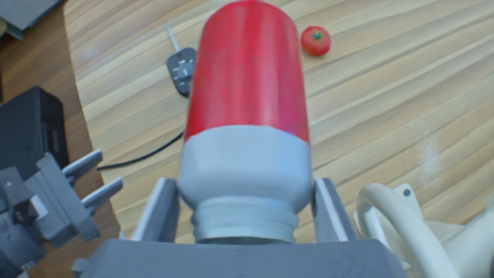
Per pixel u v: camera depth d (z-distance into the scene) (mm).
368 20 576
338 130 558
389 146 541
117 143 613
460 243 232
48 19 1801
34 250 285
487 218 235
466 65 535
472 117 521
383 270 85
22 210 246
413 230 178
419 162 529
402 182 529
